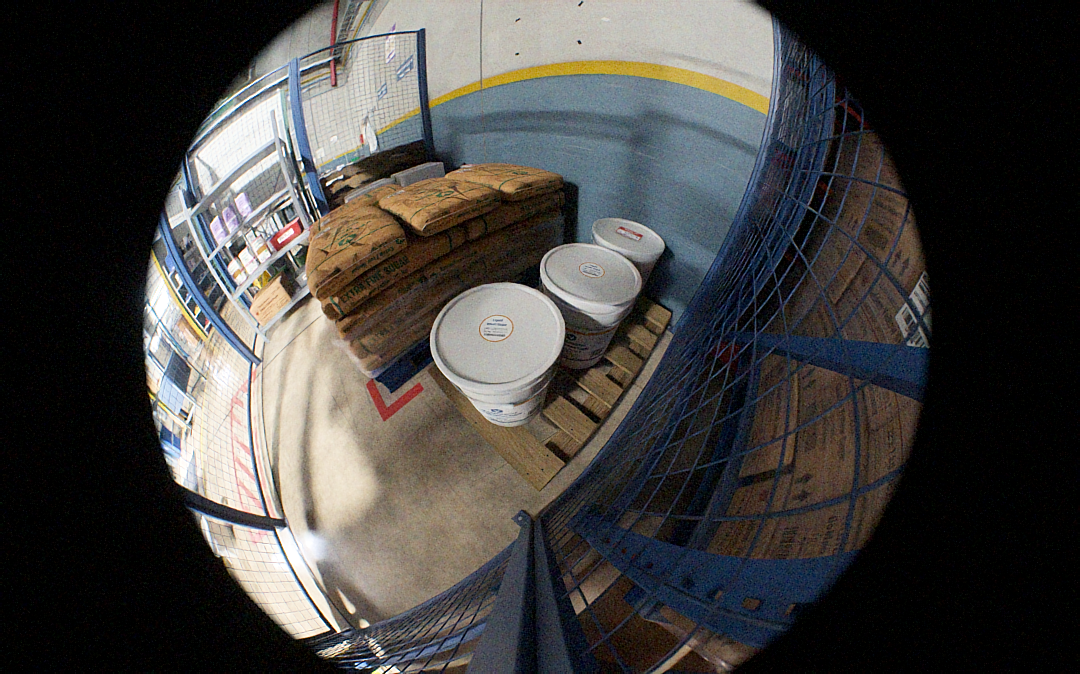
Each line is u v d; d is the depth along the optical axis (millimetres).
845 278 181
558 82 679
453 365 427
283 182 737
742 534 197
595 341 684
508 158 1243
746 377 691
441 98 1146
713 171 571
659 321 1003
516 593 125
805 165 226
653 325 1009
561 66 595
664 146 645
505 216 862
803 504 110
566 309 600
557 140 951
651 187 816
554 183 938
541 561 205
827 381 207
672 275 1011
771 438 318
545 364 429
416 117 1491
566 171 1058
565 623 61
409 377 933
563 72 620
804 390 284
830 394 179
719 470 481
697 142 536
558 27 393
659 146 660
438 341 463
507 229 941
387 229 557
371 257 542
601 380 811
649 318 1024
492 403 486
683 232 840
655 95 496
